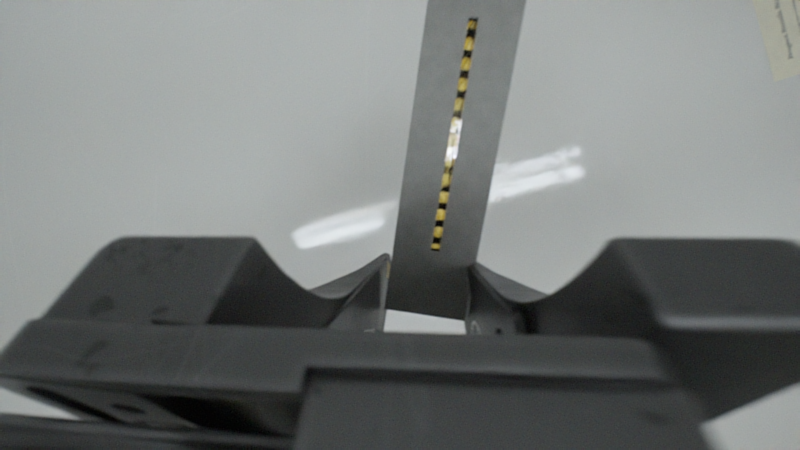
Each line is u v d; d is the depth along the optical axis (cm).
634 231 33.2
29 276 39.1
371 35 33.4
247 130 35.3
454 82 10.7
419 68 10.7
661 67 31.6
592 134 32.6
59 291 38.9
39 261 38.8
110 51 35.6
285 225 36.0
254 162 35.6
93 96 36.3
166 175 36.5
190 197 36.5
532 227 34.0
